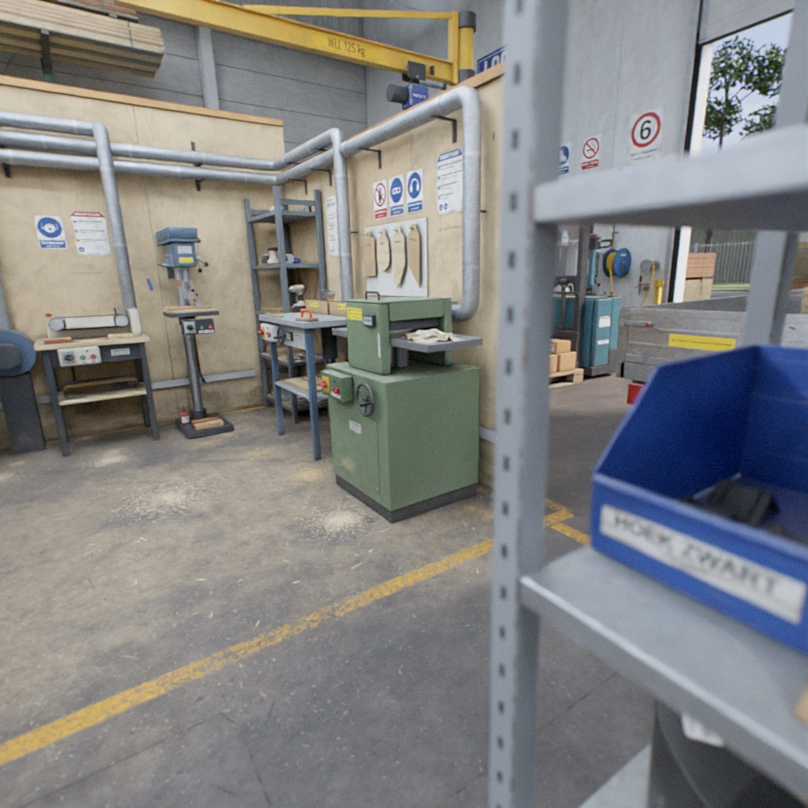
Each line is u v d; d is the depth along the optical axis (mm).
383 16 4437
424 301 2446
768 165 295
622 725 1341
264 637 1693
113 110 3674
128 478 3078
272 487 2887
